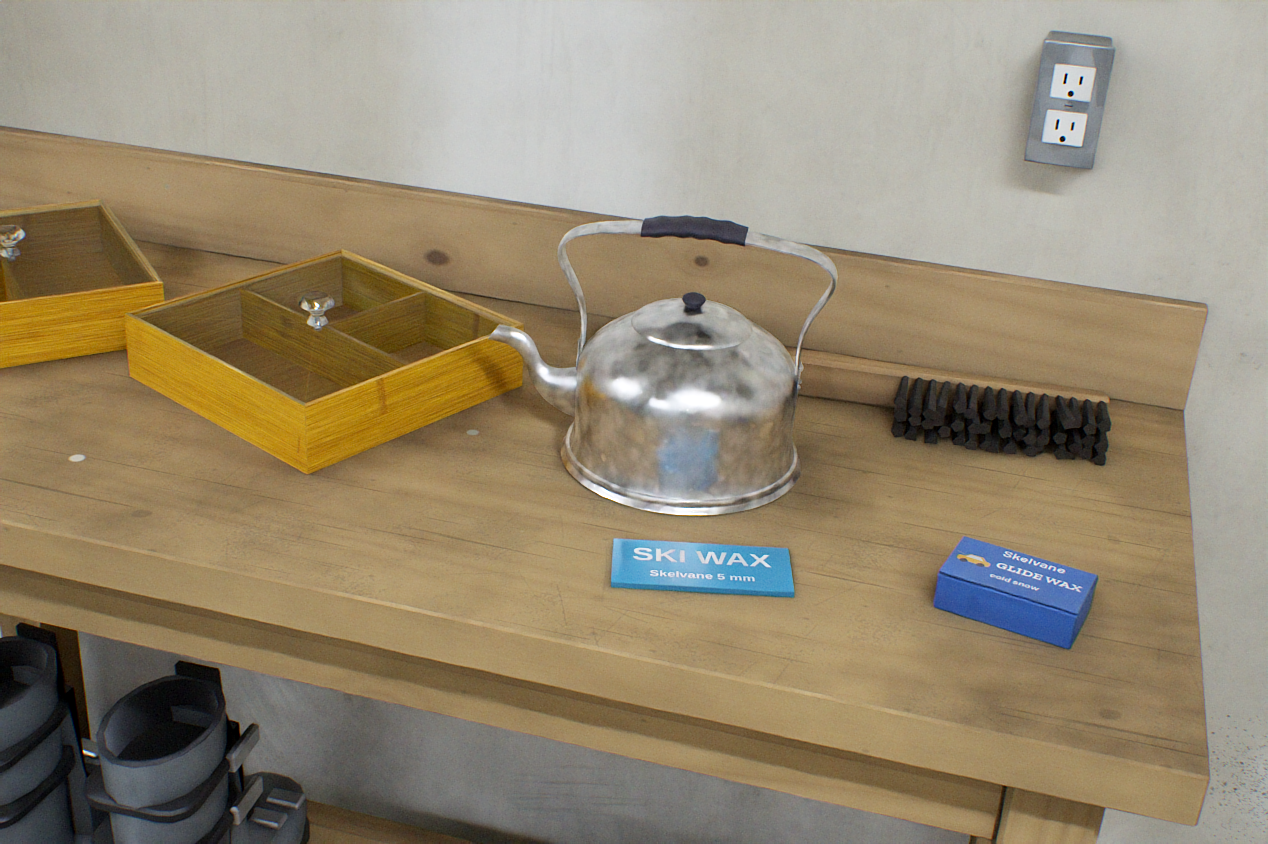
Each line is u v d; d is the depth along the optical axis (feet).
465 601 3.562
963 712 3.288
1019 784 3.267
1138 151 4.485
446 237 5.118
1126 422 4.585
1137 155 4.491
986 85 4.527
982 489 4.170
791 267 4.827
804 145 4.753
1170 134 4.441
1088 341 4.662
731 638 3.487
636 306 5.031
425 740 6.190
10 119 5.514
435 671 3.804
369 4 4.955
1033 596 3.523
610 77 4.834
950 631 3.558
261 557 3.681
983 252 4.736
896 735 3.302
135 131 5.391
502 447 4.238
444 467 4.120
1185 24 4.308
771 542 3.867
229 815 5.003
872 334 4.845
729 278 4.900
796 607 3.613
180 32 5.183
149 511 3.840
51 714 5.067
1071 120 4.326
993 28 4.455
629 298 5.026
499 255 5.092
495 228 5.055
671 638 3.474
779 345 4.114
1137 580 3.798
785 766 3.629
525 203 5.039
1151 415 4.637
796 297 4.864
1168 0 4.294
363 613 3.569
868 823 5.754
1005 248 4.712
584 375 4.035
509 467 4.139
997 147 4.593
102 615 4.038
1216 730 5.193
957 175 4.661
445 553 3.740
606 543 3.821
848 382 4.561
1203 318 4.538
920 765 3.317
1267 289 4.546
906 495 4.118
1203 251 4.552
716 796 5.899
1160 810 3.198
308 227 5.248
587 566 3.723
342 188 5.150
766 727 3.387
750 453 3.966
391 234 5.171
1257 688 5.087
